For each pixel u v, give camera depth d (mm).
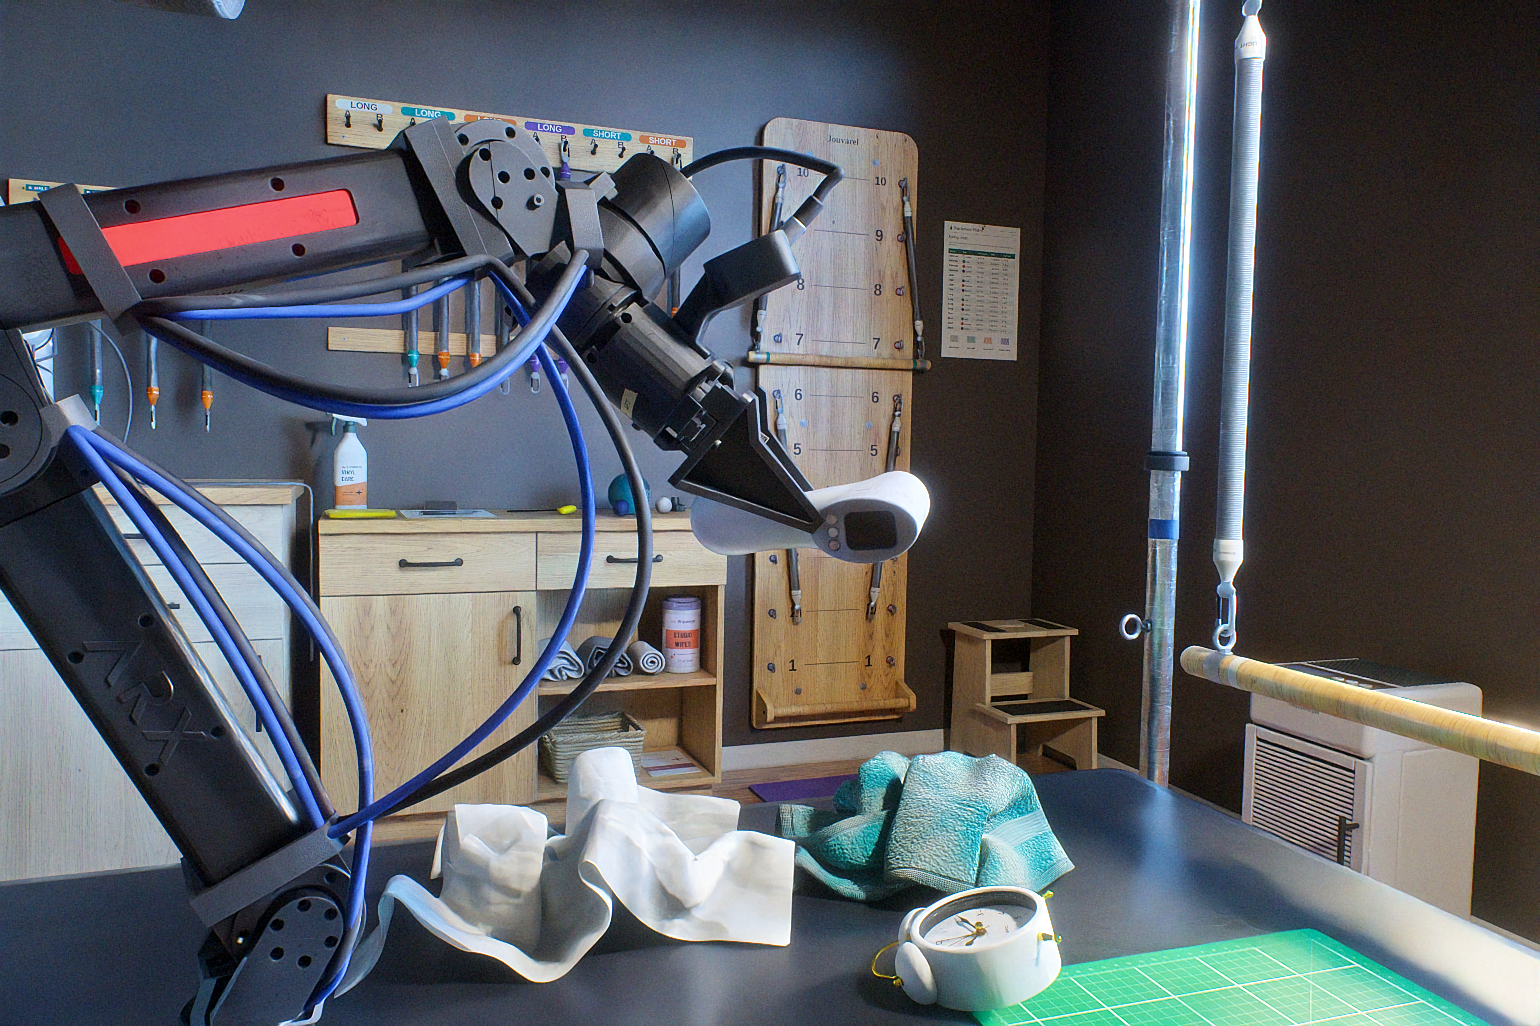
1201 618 2919
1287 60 2642
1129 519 3193
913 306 3381
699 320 587
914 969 669
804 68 3275
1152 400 3099
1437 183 2273
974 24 3463
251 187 492
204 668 498
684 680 2888
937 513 3525
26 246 449
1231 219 1121
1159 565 1224
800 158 606
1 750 2239
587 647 2913
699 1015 664
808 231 3268
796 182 3246
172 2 601
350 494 2759
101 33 2645
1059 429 3515
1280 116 2663
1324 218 2541
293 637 2752
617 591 3149
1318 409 2558
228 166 2757
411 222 530
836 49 3307
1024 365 3604
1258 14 2728
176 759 490
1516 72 2116
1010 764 909
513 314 544
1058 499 3521
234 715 506
